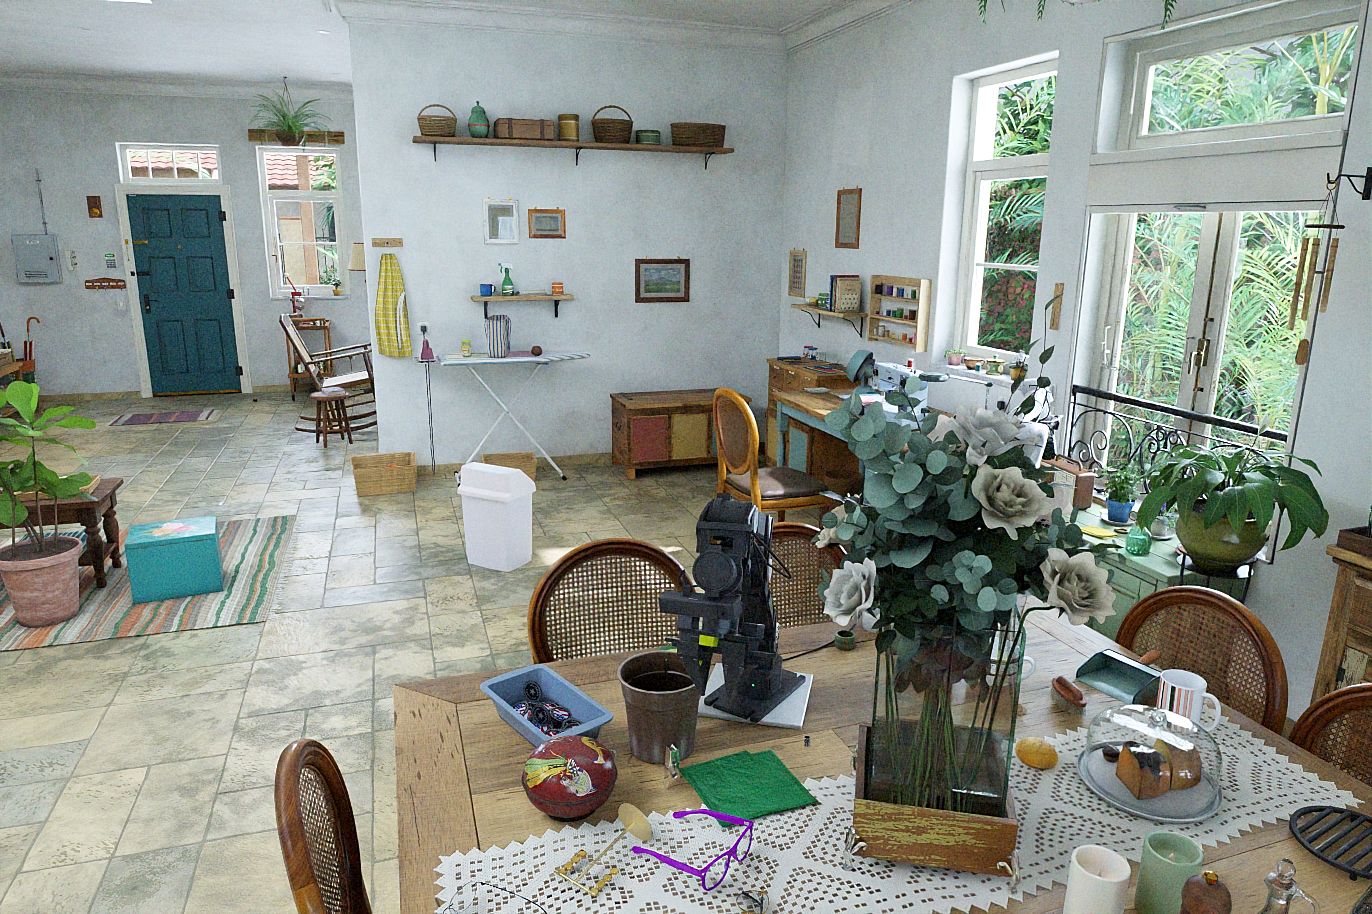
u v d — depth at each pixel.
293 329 7.730
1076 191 3.898
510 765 1.597
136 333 8.965
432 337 6.149
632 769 1.589
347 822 1.527
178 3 5.588
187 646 3.712
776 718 1.743
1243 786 1.542
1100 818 1.457
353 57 5.583
